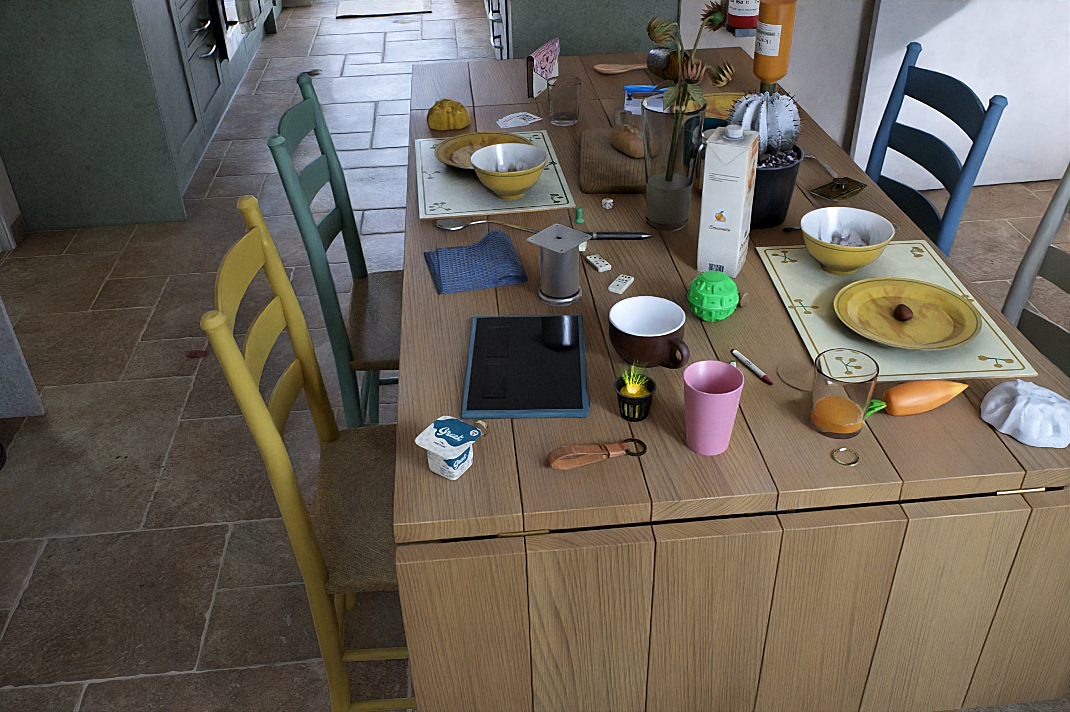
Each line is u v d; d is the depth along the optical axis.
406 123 4.351
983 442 1.178
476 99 2.299
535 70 2.255
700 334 1.401
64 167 3.396
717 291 1.385
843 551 1.135
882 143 2.135
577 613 1.153
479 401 1.261
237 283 1.396
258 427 1.254
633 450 1.184
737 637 1.205
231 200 3.695
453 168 1.933
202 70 3.963
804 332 1.388
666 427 1.220
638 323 1.377
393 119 4.399
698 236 1.527
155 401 2.601
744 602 1.169
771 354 1.352
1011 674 1.300
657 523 1.227
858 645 1.236
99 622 1.960
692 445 1.174
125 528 2.189
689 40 3.319
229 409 2.561
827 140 2.016
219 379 2.680
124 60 3.212
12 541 2.166
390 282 2.202
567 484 1.135
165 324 2.937
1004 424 1.183
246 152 4.108
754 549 1.119
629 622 1.170
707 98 2.174
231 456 2.395
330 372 2.693
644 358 1.299
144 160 3.408
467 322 1.447
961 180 1.821
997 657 1.277
